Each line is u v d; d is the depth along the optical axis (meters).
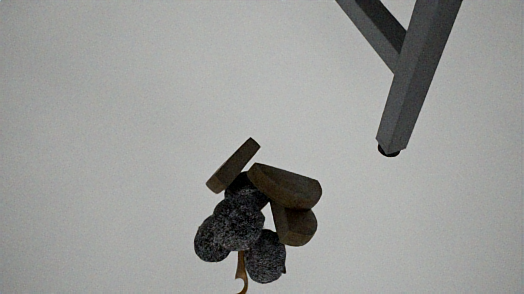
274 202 0.781
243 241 0.672
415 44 0.696
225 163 0.778
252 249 0.705
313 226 0.751
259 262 0.690
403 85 0.756
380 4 0.823
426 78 0.741
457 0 0.635
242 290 0.724
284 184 0.749
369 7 0.817
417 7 0.667
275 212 0.761
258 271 0.694
